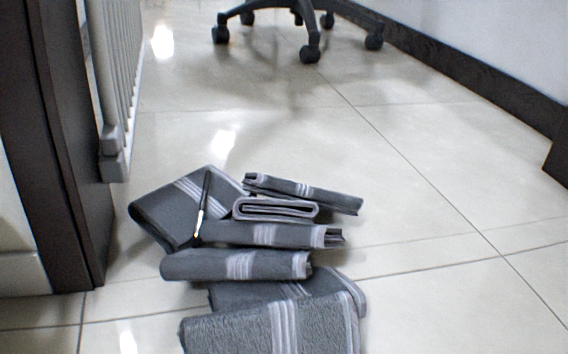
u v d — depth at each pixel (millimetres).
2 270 435
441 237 630
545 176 828
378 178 768
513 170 838
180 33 1604
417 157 854
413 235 628
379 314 492
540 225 676
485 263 585
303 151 839
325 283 461
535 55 1019
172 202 568
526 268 581
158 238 538
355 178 761
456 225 659
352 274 546
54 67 356
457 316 498
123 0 783
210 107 997
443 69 1392
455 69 1331
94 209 482
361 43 1700
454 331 478
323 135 912
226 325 353
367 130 953
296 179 742
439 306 510
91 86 1055
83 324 446
